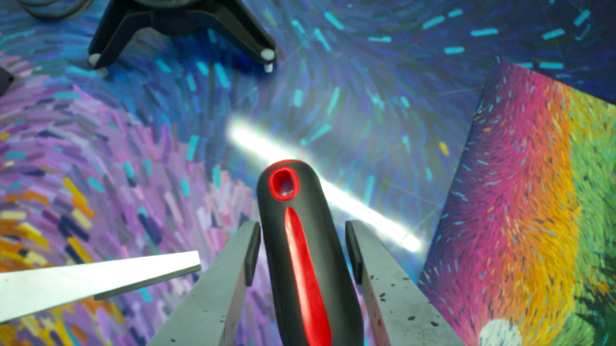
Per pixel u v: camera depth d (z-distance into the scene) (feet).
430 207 1.188
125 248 1.109
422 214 1.181
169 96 1.226
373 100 1.261
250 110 1.230
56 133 1.177
